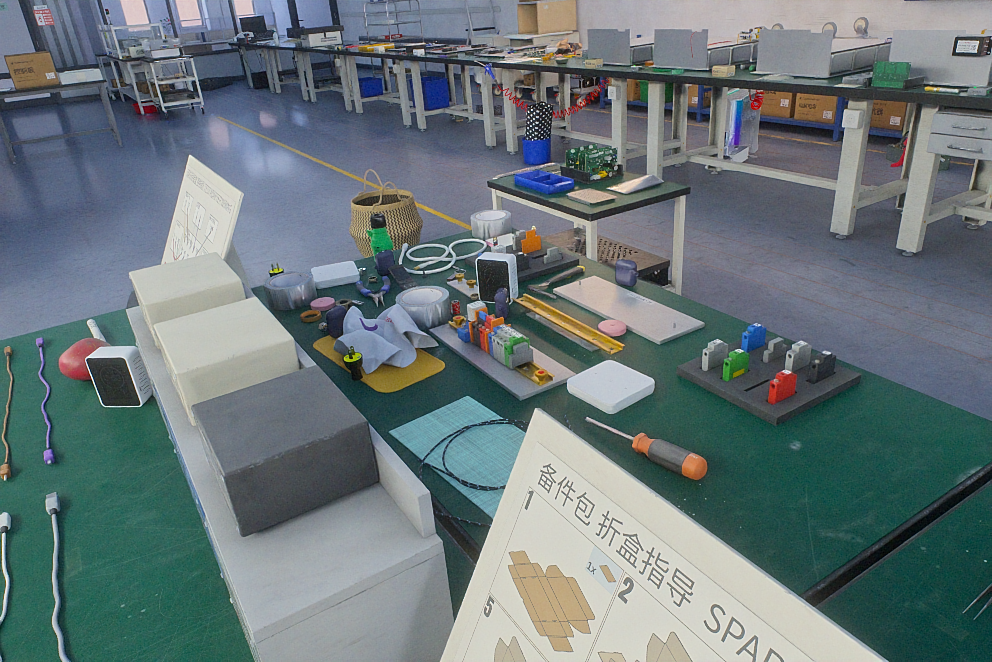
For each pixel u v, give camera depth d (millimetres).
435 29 12044
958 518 795
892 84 3195
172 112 10856
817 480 872
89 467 1019
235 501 592
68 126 10328
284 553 598
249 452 605
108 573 821
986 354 2608
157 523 895
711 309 1331
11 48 12673
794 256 3617
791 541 783
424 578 601
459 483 918
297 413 657
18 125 10884
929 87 3071
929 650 648
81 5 14638
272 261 4180
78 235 5016
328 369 1233
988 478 878
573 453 471
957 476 858
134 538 873
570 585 454
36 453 1063
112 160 7570
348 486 649
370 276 1627
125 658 710
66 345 1411
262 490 602
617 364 1131
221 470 586
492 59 6000
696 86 6960
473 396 1114
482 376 1169
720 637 366
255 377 799
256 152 7342
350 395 1146
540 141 5780
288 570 580
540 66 5284
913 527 801
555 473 481
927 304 3012
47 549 867
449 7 11453
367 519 629
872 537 779
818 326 2909
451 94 8104
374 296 1488
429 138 7298
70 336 1450
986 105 2864
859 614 690
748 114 5429
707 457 929
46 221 5443
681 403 1050
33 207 5895
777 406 998
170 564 827
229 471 583
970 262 3376
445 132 7535
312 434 623
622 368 1118
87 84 7915
